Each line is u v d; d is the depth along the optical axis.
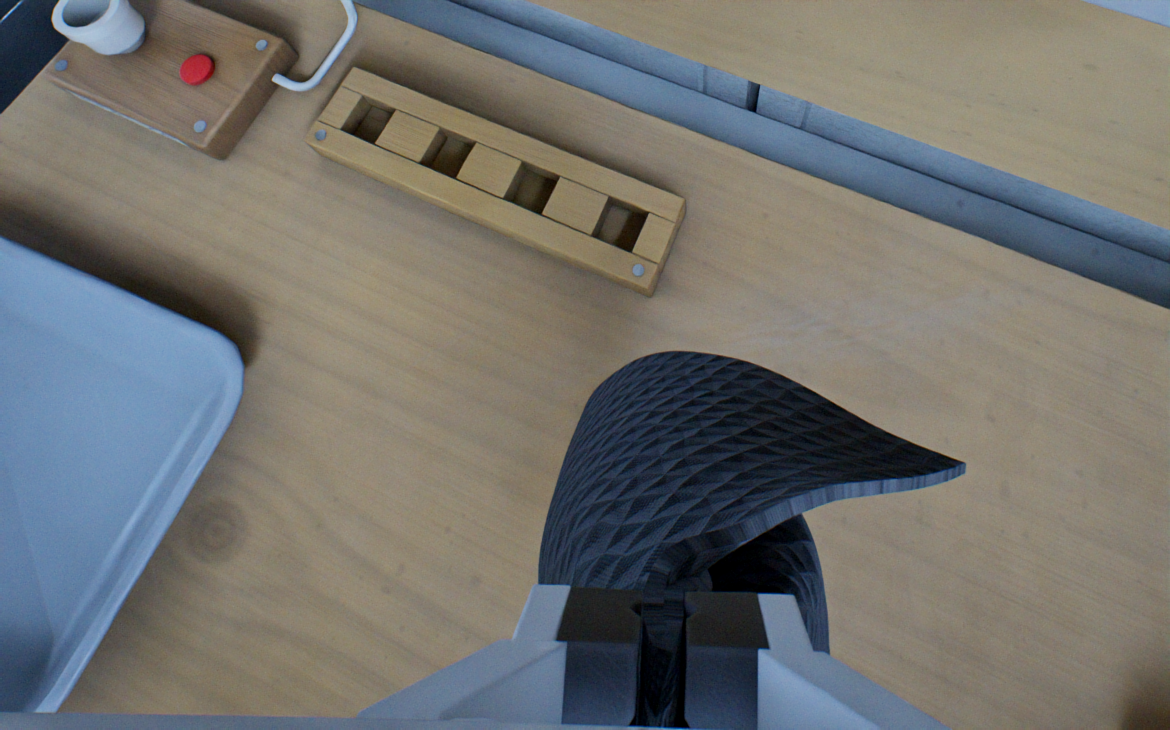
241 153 0.544
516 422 0.457
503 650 0.086
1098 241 0.585
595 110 0.558
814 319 0.485
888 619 0.408
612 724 0.087
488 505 0.436
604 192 0.499
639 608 0.099
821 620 0.196
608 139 0.547
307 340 0.481
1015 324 0.481
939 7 0.313
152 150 0.546
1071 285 0.493
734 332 0.481
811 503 0.141
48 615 0.412
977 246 0.506
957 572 0.418
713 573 0.179
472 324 0.485
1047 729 0.386
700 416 0.206
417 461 0.447
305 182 0.533
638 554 0.138
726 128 0.635
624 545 0.145
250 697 0.396
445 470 0.445
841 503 0.435
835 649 0.402
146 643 0.408
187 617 0.413
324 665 0.402
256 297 0.495
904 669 0.398
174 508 0.408
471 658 0.083
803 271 0.500
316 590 0.417
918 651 0.401
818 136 0.632
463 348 0.478
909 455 0.200
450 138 0.540
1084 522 0.429
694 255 0.506
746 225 0.515
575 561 0.154
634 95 0.651
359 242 0.512
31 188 0.533
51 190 0.532
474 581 0.418
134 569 0.395
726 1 0.374
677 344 0.478
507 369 0.472
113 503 0.436
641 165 0.537
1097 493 0.436
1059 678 0.396
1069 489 0.437
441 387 0.467
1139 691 0.393
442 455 0.449
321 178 0.534
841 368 0.470
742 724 0.087
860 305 0.489
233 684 0.399
